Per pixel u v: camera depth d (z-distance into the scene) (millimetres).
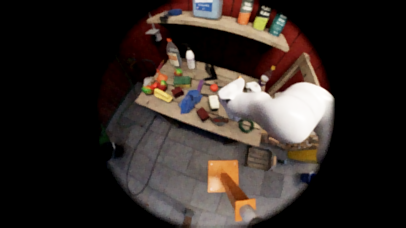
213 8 323
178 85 645
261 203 1037
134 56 992
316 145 752
